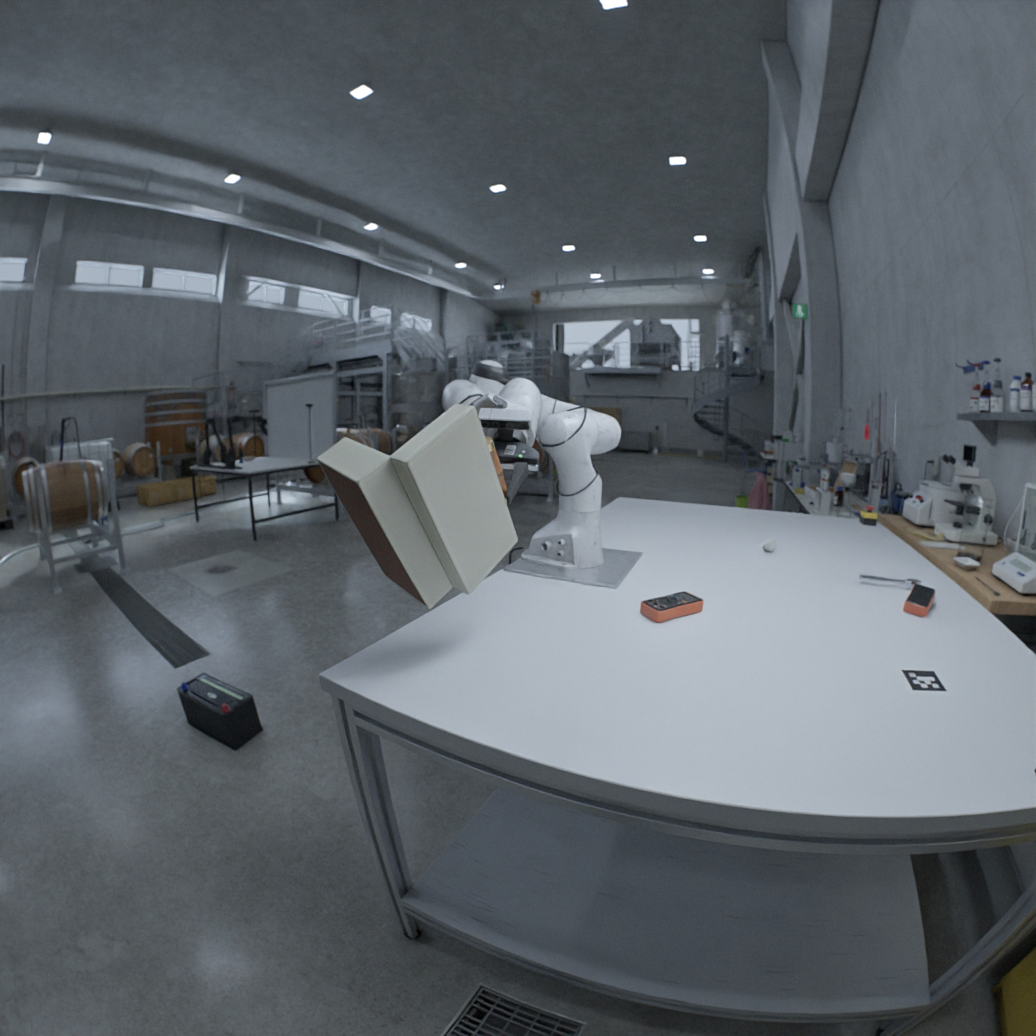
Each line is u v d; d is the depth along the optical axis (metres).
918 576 0.983
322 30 4.313
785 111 4.494
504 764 0.503
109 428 8.663
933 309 2.106
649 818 0.441
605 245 15.642
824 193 4.424
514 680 0.661
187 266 10.089
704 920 0.647
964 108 0.976
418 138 8.349
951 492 1.521
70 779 0.921
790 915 0.598
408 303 19.544
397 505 0.593
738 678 0.633
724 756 0.462
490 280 20.736
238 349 12.144
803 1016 0.350
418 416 9.745
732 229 12.656
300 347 14.373
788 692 0.575
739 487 8.583
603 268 18.403
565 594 1.011
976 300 1.508
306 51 4.741
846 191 3.644
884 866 0.629
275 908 0.781
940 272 1.893
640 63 5.569
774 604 0.905
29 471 2.689
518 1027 0.609
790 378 10.344
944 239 1.729
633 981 0.525
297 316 14.014
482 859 0.870
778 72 4.318
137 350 9.073
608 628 0.837
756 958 0.516
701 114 6.868
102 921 0.487
